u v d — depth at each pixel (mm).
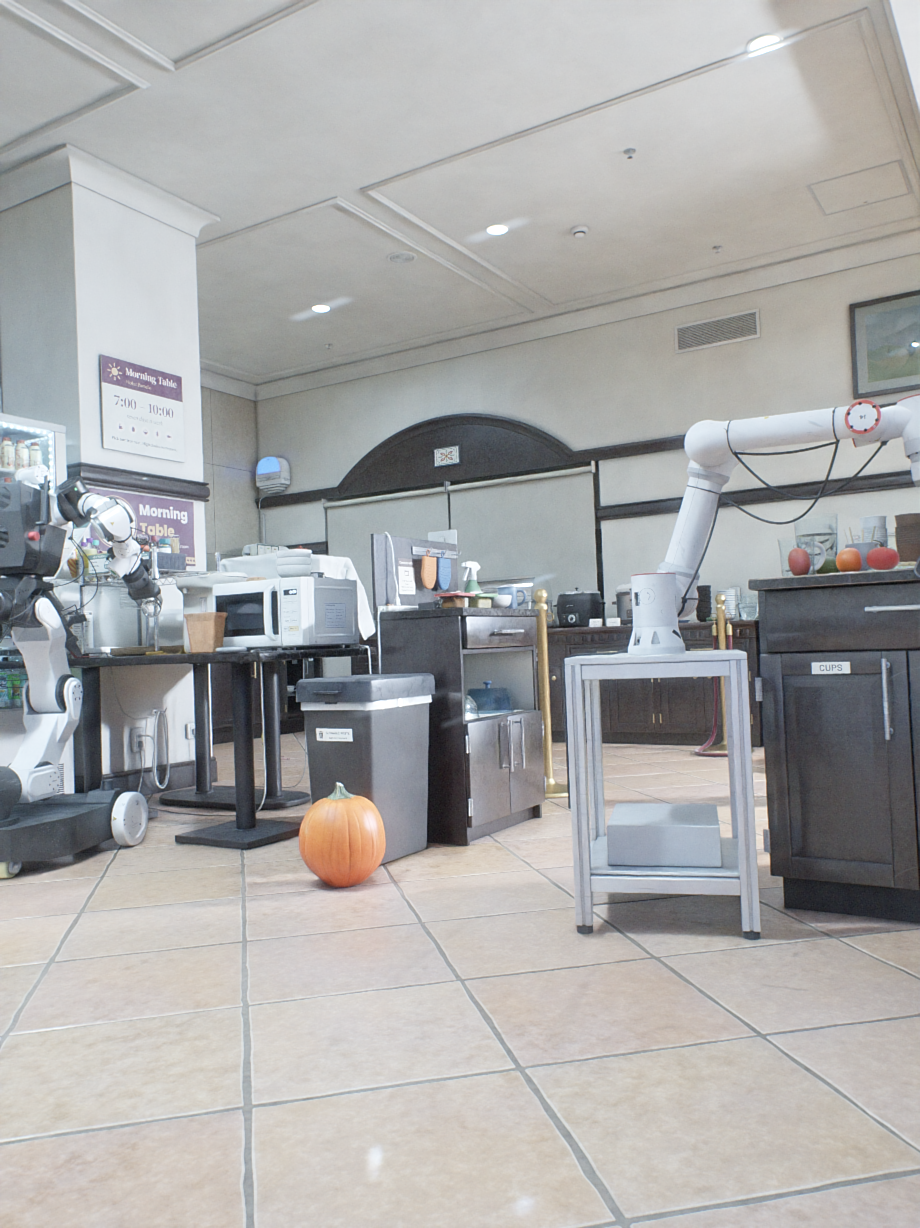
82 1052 1792
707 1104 1501
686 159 5098
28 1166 1402
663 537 7064
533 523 7602
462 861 3215
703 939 2305
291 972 2180
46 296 4959
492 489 7798
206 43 3991
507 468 7713
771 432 2395
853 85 4485
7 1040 1865
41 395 4979
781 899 2625
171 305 5359
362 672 7691
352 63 4157
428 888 2878
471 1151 1389
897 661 2352
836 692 2426
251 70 4182
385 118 4591
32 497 3468
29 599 3499
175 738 5233
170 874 3197
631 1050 1704
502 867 3108
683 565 2646
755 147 5006
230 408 8886
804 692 2466
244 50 4044
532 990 2010
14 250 5097
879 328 6300
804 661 2465
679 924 2431
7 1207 1301
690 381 6965
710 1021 1819
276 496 8955
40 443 4982
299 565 3762
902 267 6244
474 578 4069
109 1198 1310
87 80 4219
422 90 4374
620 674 2370
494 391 7813
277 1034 1833
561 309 7308
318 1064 1695
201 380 8573
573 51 4133
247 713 3773
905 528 2694
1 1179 1371
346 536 8577
